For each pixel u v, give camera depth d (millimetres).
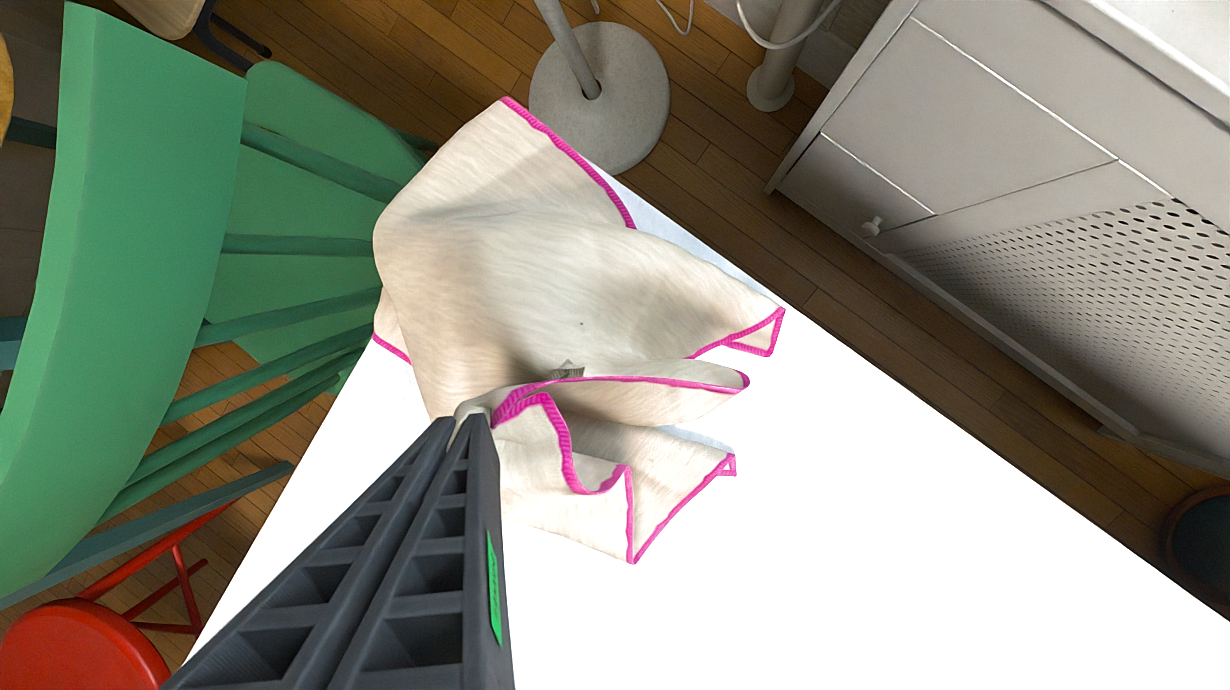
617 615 238
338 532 79
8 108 376
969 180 469
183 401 347
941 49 346
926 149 470
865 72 427
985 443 978
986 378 960
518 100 1028
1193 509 922
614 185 208
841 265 972
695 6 946
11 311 1184
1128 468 942
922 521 208
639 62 951
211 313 698
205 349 1252
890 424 204
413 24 1042
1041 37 288
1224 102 242
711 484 221
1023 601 206
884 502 209
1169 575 959
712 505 222
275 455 1266
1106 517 962
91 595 883
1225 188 297
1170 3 235
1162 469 933
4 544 283
